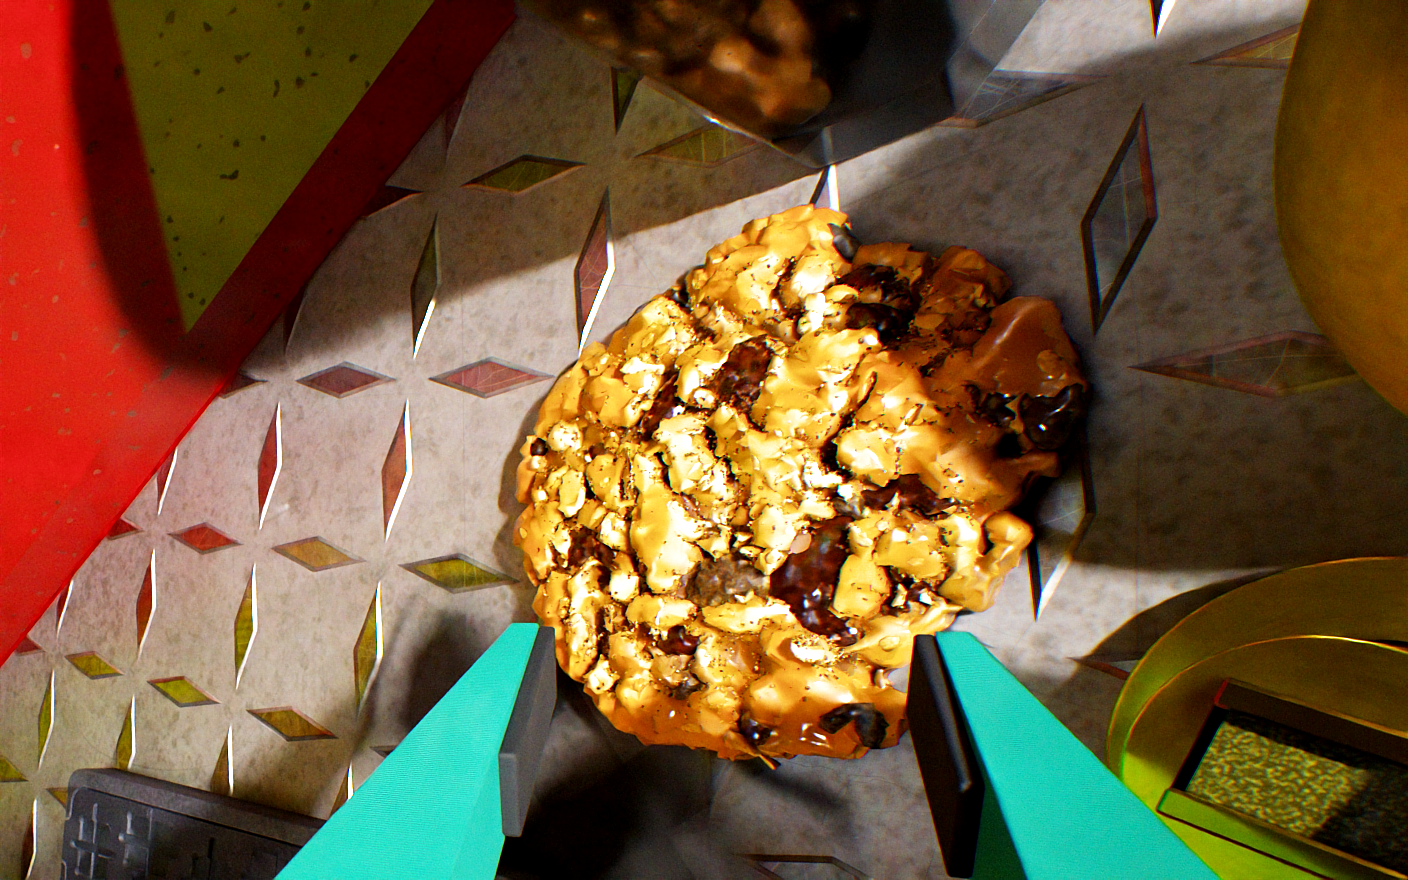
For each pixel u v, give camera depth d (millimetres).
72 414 305
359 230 280
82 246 260
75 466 322
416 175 268
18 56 218
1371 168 105
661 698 205
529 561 228
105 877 319
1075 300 172
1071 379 164
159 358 299
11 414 296
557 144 240
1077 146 173
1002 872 97
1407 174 102
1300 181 114
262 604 298
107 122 236
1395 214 104
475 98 256
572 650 217
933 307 175
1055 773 102
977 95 183
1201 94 162
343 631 277
